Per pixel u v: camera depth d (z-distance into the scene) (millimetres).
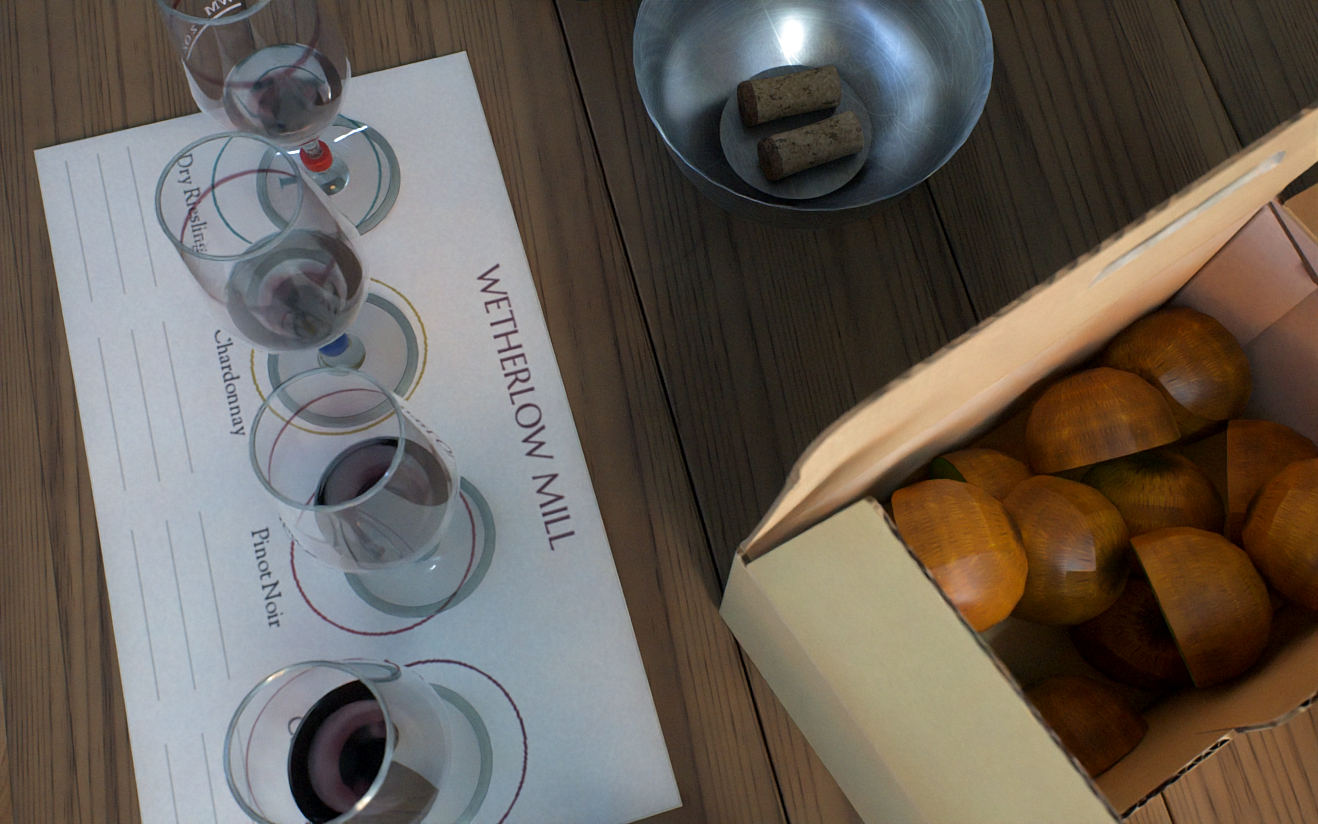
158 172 594
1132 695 519
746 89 586
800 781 511
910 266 583
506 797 506
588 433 557
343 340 540
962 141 525
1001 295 578
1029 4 627
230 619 529
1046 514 458
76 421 558
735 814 507
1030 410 500
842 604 351
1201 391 500
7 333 571
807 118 603
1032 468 497
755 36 606
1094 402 476
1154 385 505
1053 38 621
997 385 438
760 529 362
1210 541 443
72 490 549
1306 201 434
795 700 475
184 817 505
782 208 521
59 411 560
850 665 371
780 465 552
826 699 417
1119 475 493
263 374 563
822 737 468
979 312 576
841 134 581
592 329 573
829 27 606
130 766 513
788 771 512
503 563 536
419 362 565
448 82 611
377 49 619
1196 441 520
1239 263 484
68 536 542
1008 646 518
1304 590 436
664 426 558
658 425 558
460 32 622
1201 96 611
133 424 556
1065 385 489
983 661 292
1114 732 455
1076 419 476
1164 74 614
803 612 383
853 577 333
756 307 576
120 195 591
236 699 519
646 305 576
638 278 581
